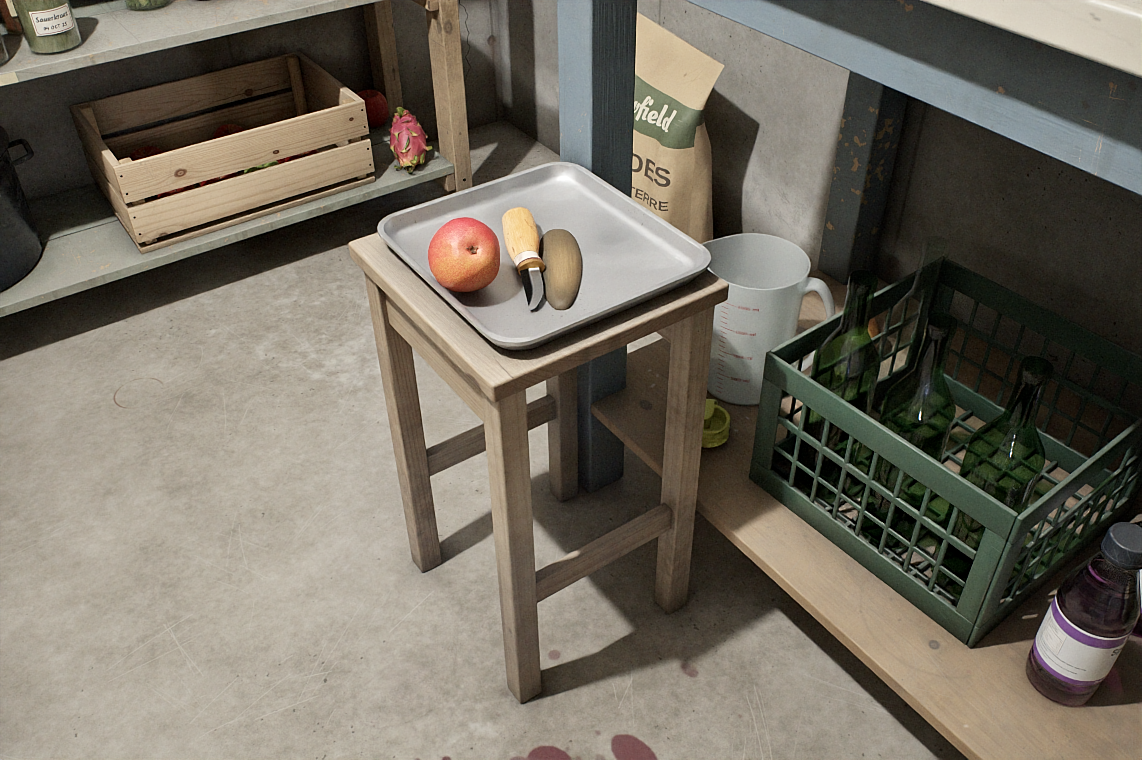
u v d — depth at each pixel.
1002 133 0.717
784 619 1.313
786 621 1.311
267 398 1.669
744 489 1.250
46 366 1.739
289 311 1.863
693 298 0.990
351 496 1.492
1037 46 0.670
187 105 1.985
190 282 1.941
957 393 1.362
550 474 1.470
